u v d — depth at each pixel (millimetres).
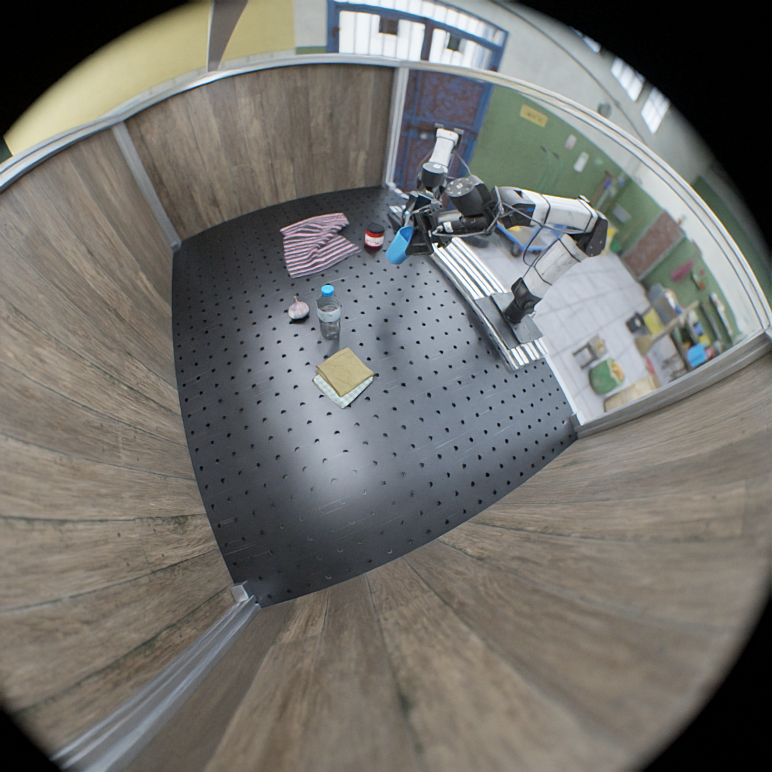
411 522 563
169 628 244
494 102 784
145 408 446
